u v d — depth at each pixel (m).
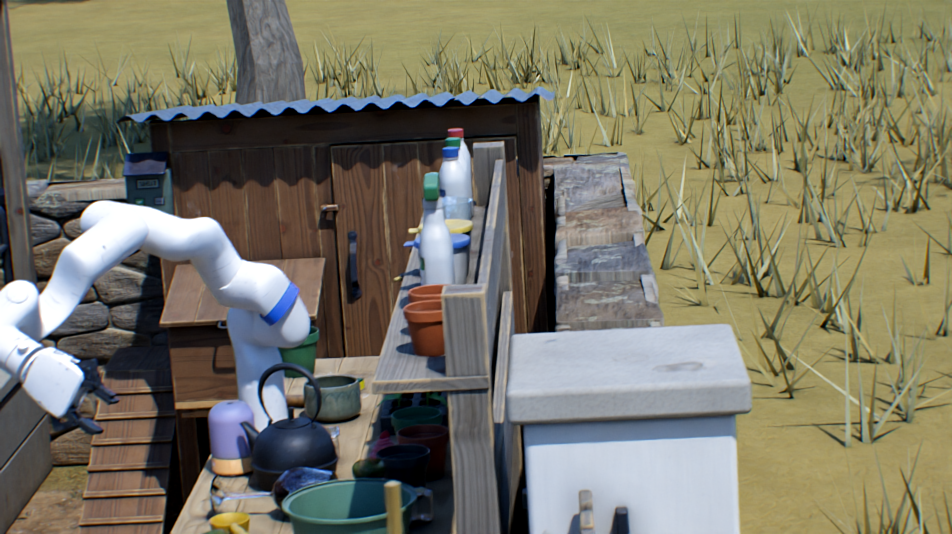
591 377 3.560
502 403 4.144
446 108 6.236
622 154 7.354
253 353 4.437
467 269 4.306
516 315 6.339
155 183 6.272
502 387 4.257
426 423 4.325
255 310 4.338
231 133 6.271
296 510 3.839
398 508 1.940
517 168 6.243
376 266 6.320
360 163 6.258
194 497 4.211
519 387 3.526
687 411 3.506
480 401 3.575
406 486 3.860
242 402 4.337
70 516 6.942
